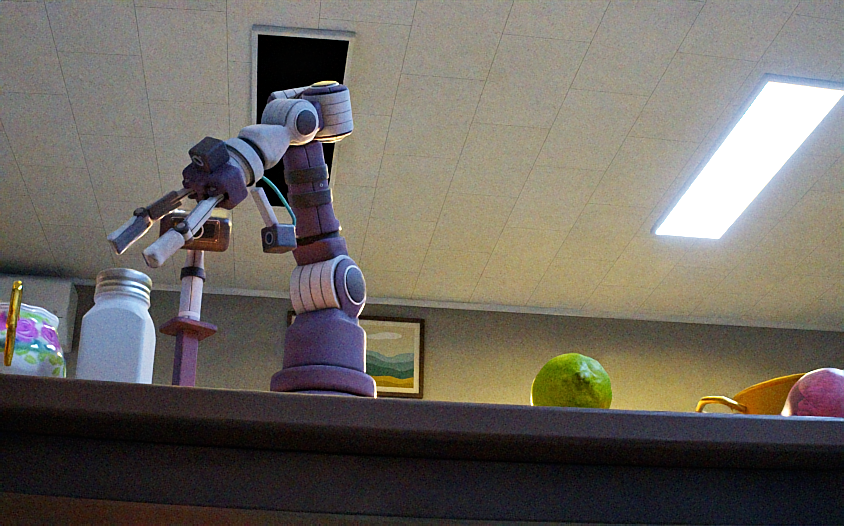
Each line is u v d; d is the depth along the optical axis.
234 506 0.757
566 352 6.091
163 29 3.807
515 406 0.751
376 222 5.207
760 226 5.148
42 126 4.423
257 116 4.294
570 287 5.880
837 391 0.872
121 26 3.788
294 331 1.221
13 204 5.084
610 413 0.756
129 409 0.718
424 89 4.148
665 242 5.338
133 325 0.786
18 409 0.711
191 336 1.525
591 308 6.150
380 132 4.447
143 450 0.763
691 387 6.102
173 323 1.507
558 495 0.786
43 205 5.091
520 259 5.561
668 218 5.037
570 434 0.747
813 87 3.990
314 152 1.233
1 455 0.749
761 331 6.276
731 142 4.387
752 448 0.761
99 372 0.772
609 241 5.343
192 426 0.726
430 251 5.495
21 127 4.429
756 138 4.350
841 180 4.701
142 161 4.693
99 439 0.762
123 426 0.733
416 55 3.942
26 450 0.752
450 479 0.781
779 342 6.264
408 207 5.057
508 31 3.793
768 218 5.067
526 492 0.784
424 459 0.784
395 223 5.212
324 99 1.078
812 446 0.765
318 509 0.763
